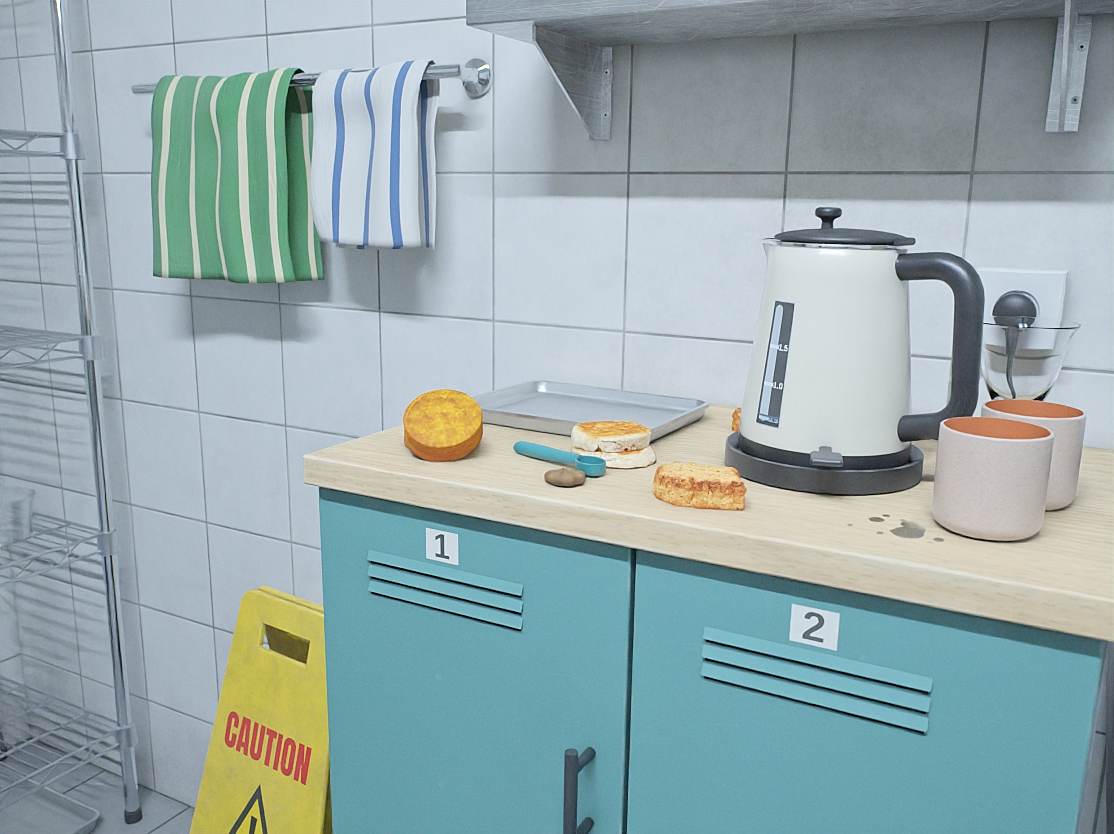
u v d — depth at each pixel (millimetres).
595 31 1093
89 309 1646
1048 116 990
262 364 1593
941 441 751
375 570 949
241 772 1385
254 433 1631
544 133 1270
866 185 1091
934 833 728
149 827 1846
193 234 1479
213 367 1649
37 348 1736
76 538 1790
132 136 1639
